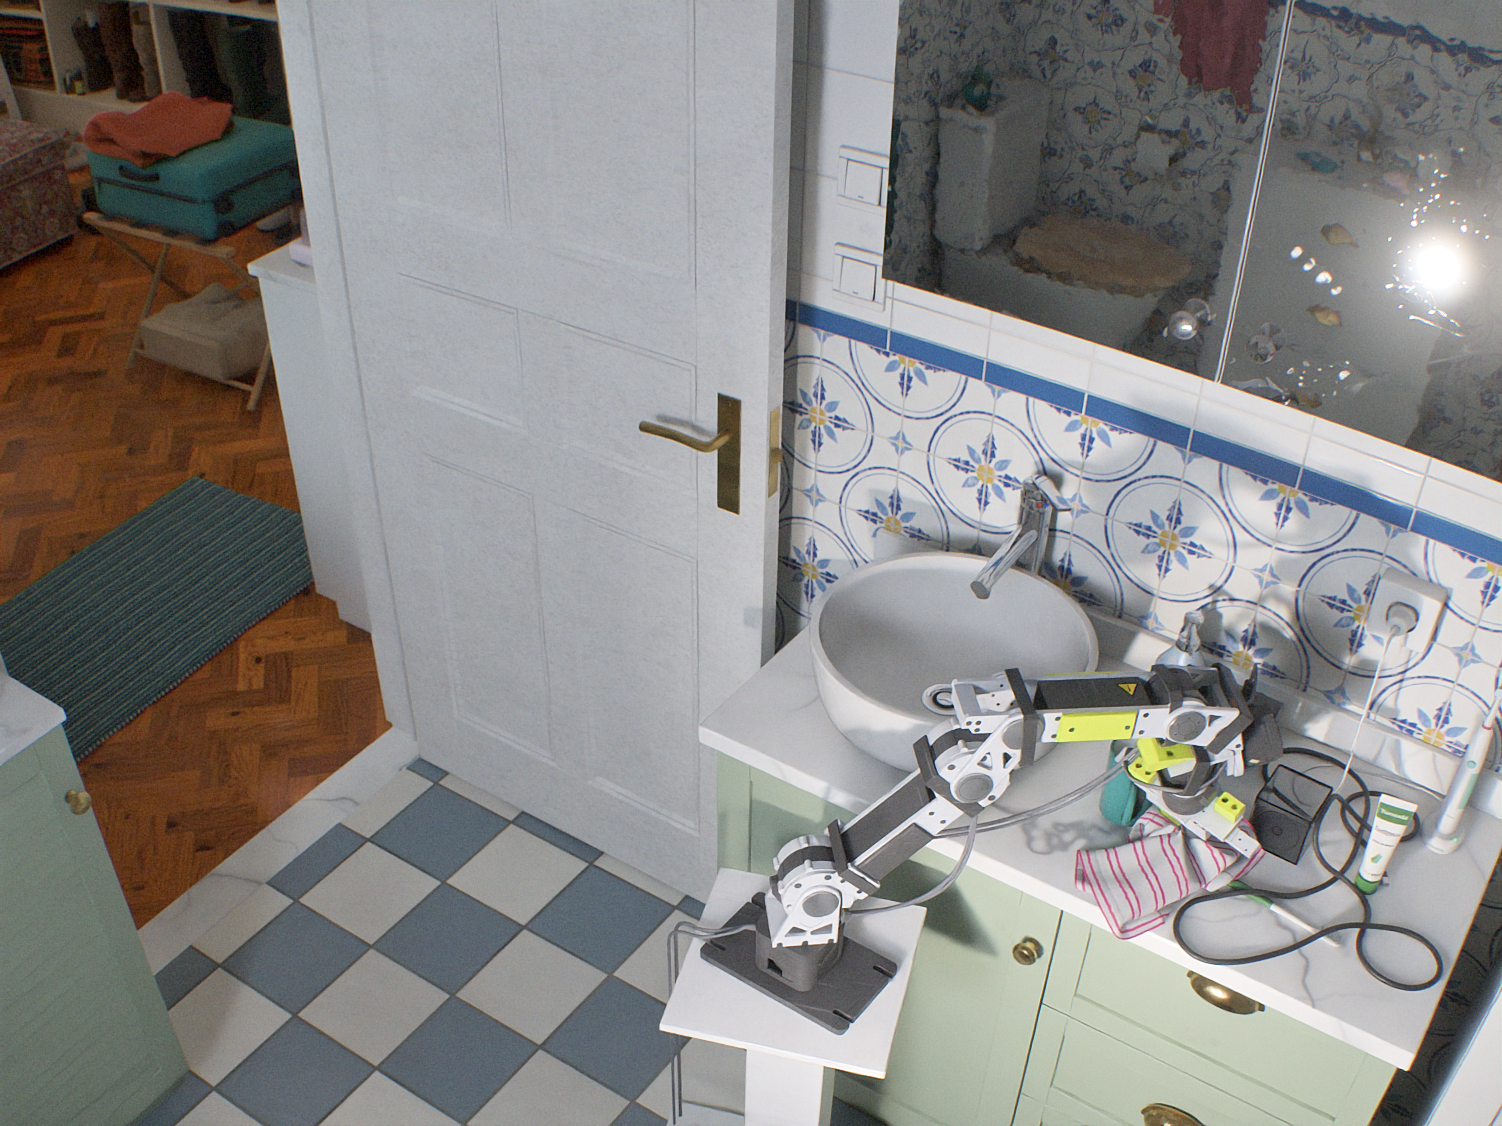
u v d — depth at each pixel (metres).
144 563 3.724
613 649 2.650
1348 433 1.821
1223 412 1.907
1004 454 2.142
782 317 2.064
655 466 2.336
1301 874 1.911
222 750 3.233
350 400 2.728
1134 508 2.069
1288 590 2.001
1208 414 1.921
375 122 2.225
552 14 1.940
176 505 3.909
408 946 2.846
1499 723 1.922
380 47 2.137
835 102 1.957
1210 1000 1.850
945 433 2.179
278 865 2.991
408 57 2.123
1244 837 1.794
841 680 1.961
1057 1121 2.205
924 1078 2.344
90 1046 2.309
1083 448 2.061
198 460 4.083
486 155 2.155
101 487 3.995
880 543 2.347
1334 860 1.929
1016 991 2.092
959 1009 2.198
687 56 1.866
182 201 3.872
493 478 2.555
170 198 3.890
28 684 3.387
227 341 4.209
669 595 2.489
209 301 4.441
